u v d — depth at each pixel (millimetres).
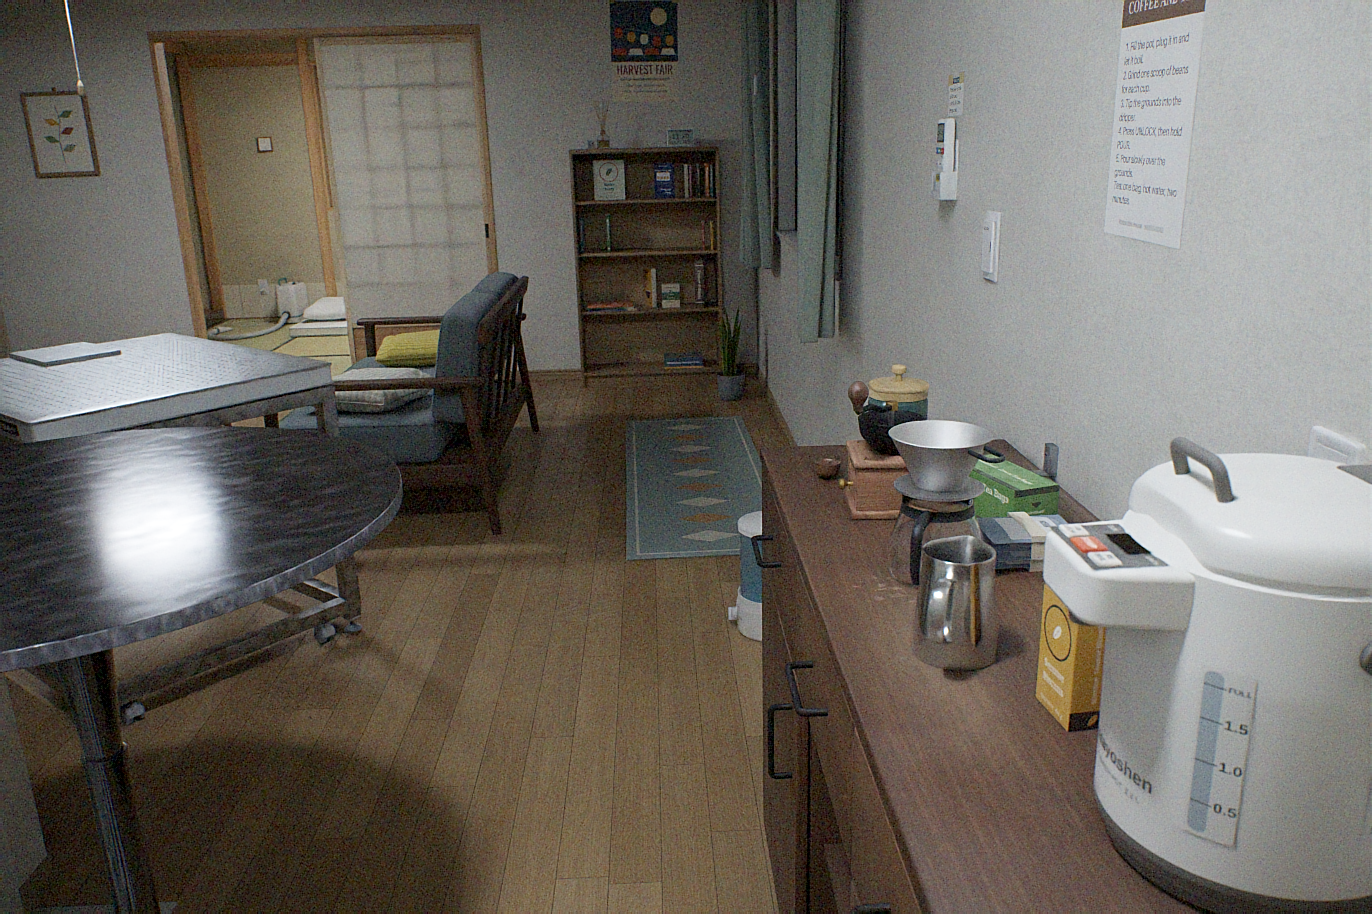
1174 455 721
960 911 720
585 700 2674
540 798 2279
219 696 2736
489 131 5881
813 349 4054
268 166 8483
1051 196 1602
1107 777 764
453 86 5825
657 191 5872
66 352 3029
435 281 6119
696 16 5761
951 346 2171
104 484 1423
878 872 904
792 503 1527
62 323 6071
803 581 1324
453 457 3885
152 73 5718
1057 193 1578
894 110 2594
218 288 8696
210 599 1051
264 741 2523
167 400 2526
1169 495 703
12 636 980
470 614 3178
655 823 2186
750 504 4052
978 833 800
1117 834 755
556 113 5870
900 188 2561
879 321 2853
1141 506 743
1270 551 631
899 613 1169
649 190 5993
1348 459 923
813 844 1498
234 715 2642
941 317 2238
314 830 2189
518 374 6271
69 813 2264
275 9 5657
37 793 2337
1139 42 1296
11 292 6009
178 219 5932
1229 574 647
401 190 5968
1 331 5923
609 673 2806
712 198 5783
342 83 5795
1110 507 1431
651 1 5729
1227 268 1119
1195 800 688
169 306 6071
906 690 1007
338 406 3839
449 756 2443
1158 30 1247
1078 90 1487
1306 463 732
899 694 1001
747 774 2347
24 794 1972
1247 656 646
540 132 5895
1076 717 927
